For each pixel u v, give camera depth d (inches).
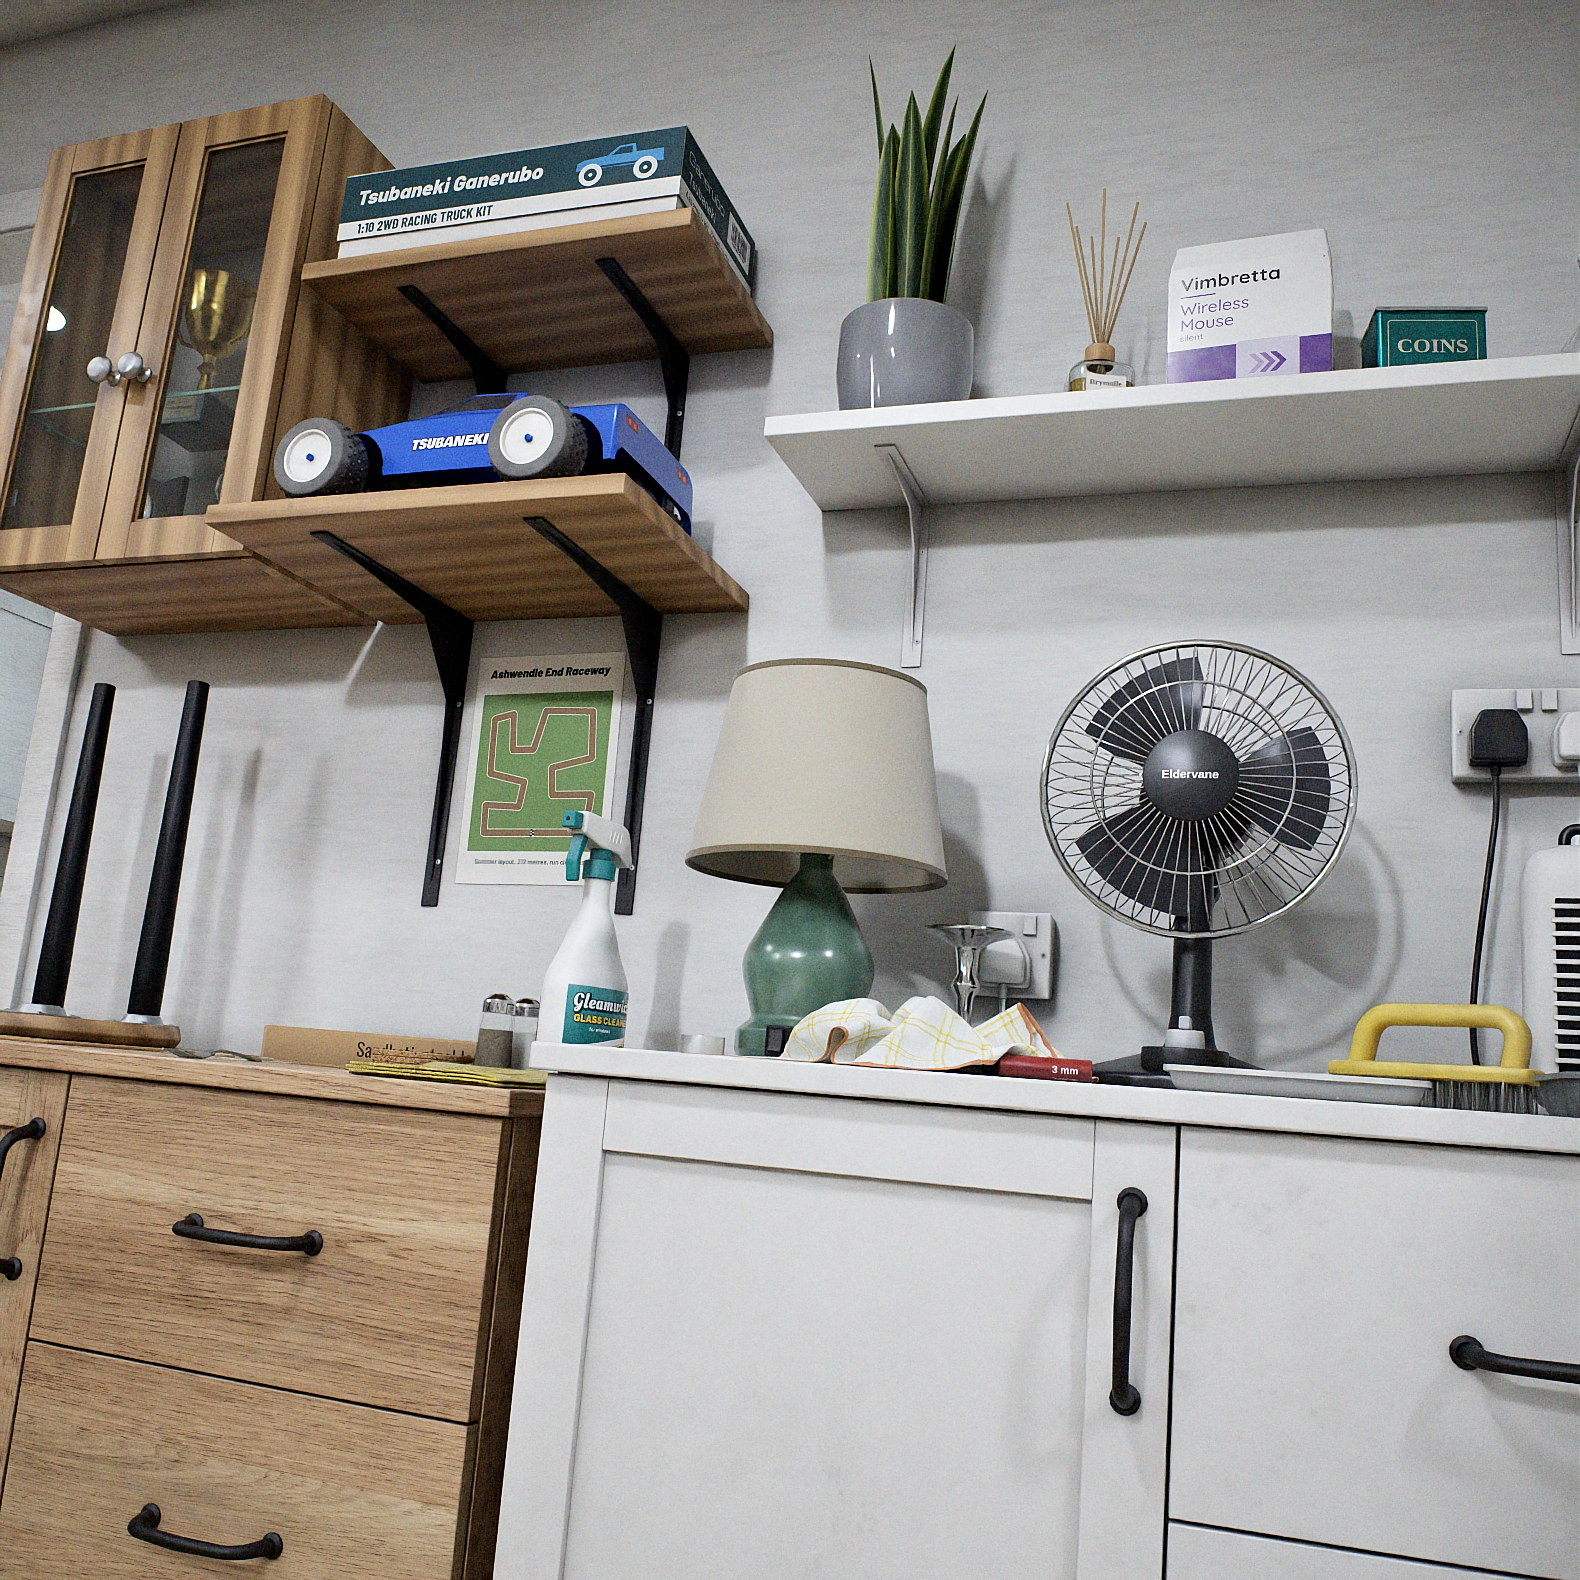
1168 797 47.19
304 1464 45.76
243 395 64.89
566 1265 43.06
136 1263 49.58
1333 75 61.76
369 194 65.84
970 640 61.54
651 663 66.34
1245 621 57.82
